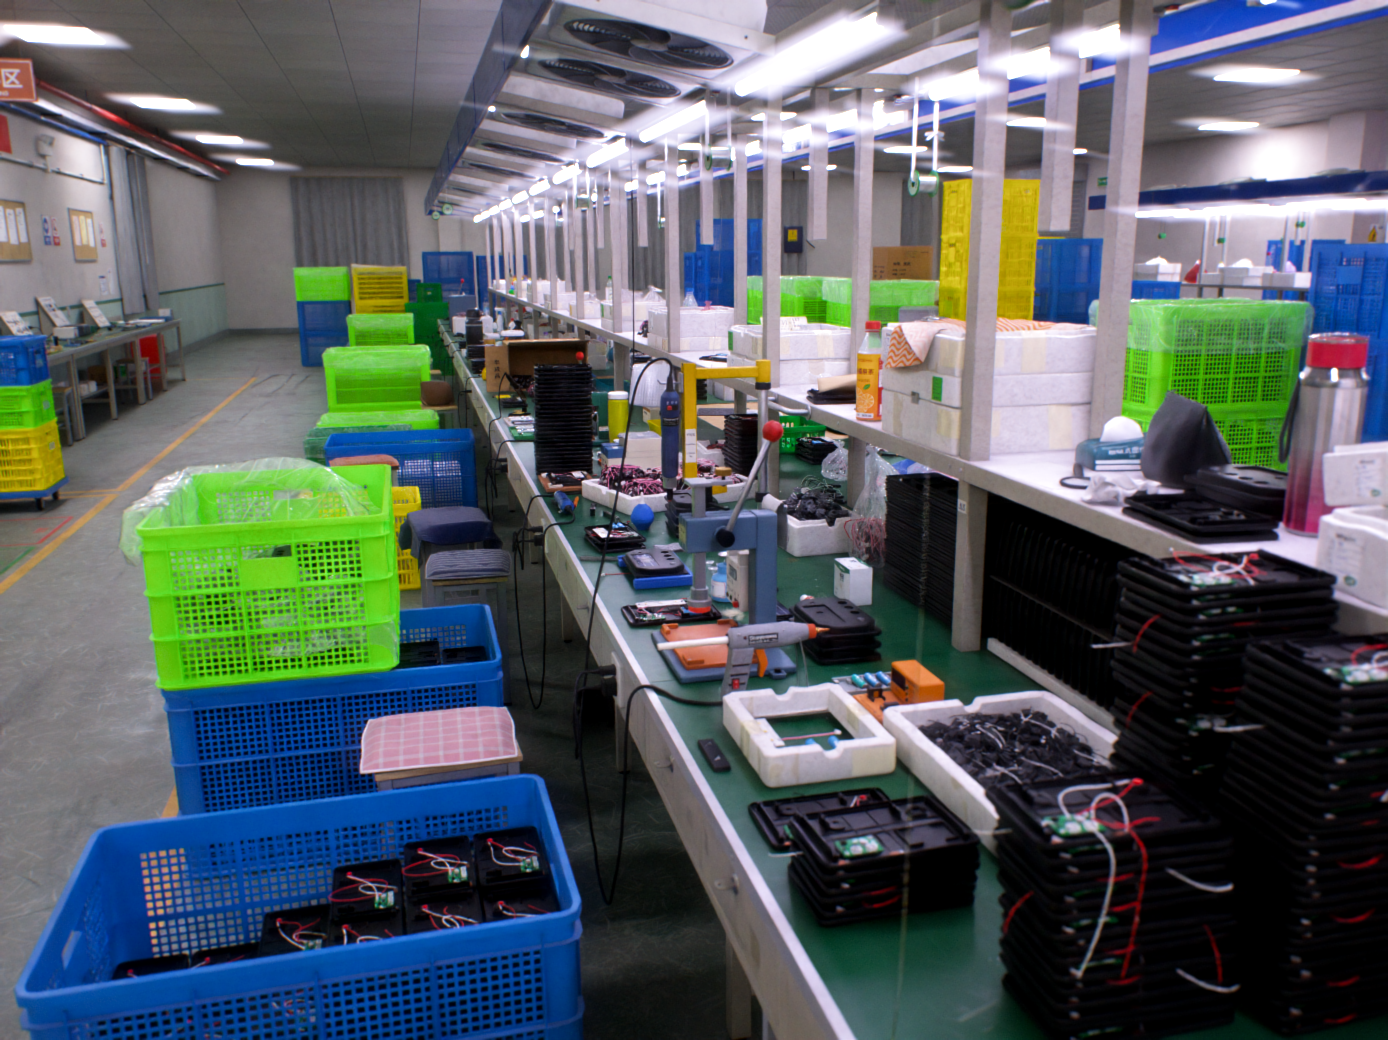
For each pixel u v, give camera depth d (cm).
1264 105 1384.2
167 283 1671.9
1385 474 125.3
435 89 1192.9
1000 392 206.9
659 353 442.6
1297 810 101.8
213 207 2132.2
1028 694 175.7
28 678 411.9
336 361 881.1
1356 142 1457.2
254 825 208.7
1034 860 105.4
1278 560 125.4
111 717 376.3
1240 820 108.8
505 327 1169.4
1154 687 119.9
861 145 307.2
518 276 991.1
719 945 249.5
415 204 2257.2
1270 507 156.8
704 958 245.0
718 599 242.0
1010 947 113.6
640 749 203.5
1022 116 1476.4
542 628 462.3
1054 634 190.1
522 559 344.4
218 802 274.8
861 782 159.2
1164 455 177.8
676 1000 231.3
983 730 160.1
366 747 239.8
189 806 273.3
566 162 546.7
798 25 235.2
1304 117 1514.5
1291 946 106.1
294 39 912.3
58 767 339.6
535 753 346.4
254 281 2216.7
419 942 168.7
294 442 931.3
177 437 962.4
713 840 153.5
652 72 295.7
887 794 155.6
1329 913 104.2
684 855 287.0
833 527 279.3
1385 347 440.2
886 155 2054.9
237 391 1288.9
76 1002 158.4
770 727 173.7
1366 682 97.6
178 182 1807.5
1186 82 1188.2
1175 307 451.7
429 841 211.5
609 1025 223.9
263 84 1148.4
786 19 850.4
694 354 422.9
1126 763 128.3
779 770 157.1
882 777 160.6
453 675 282.0
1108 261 202.4
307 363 1571.8
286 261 2222.7
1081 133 1697.3
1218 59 1045.9
